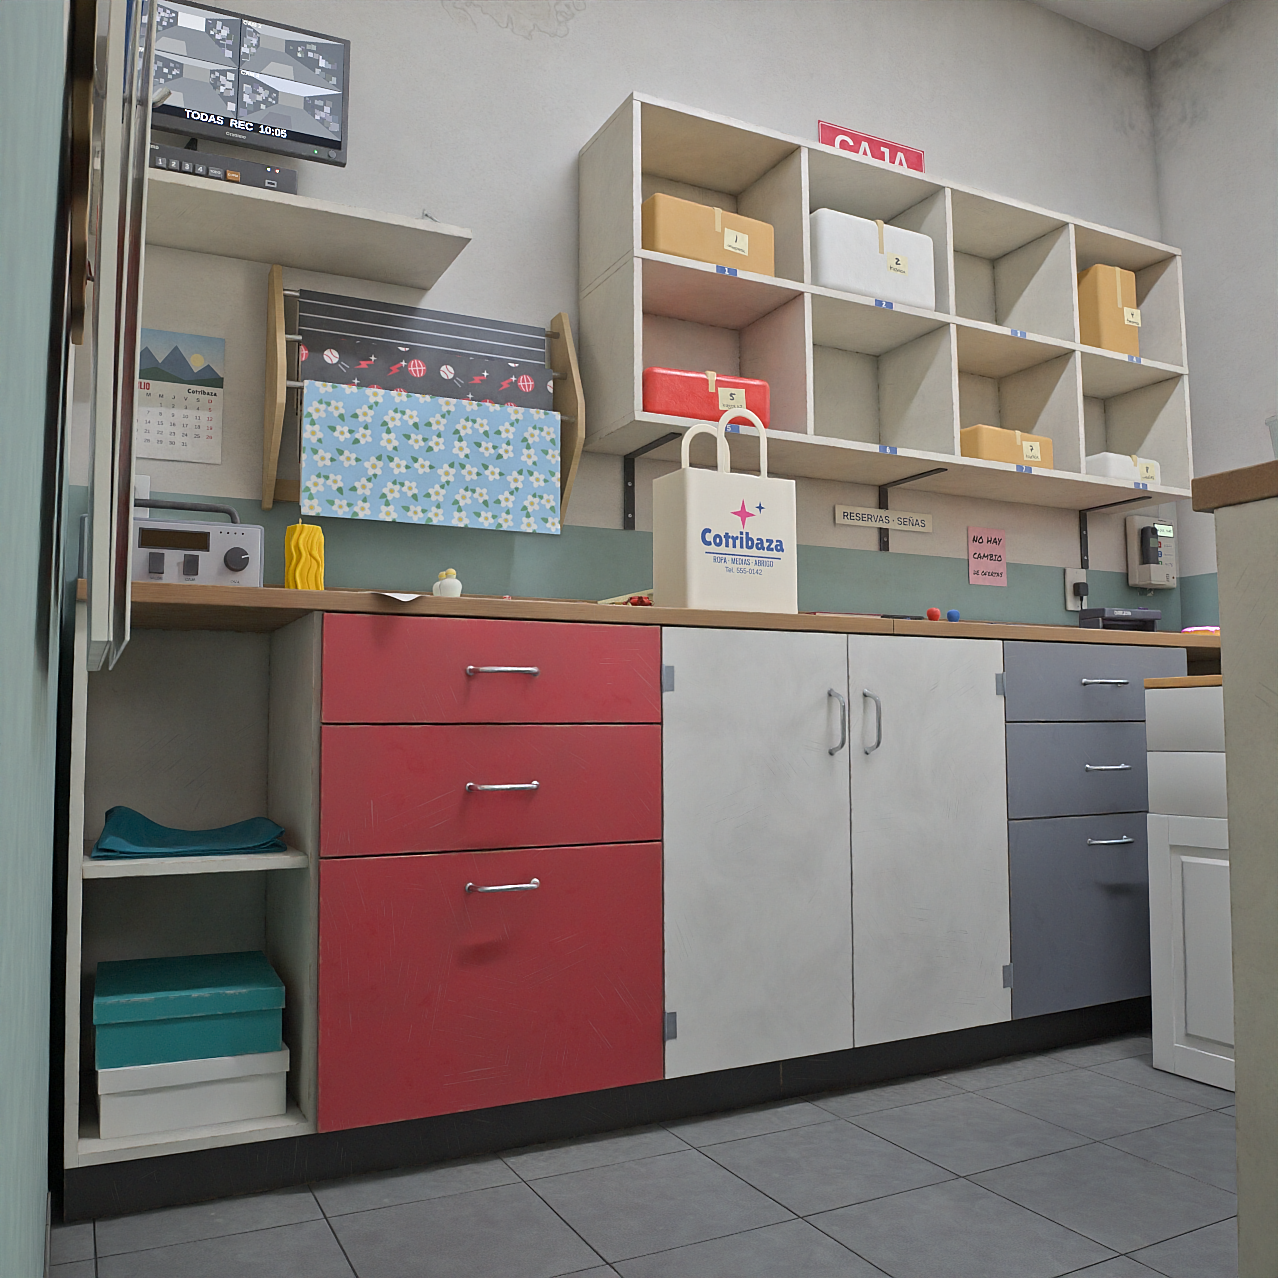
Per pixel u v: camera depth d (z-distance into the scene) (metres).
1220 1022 2.080
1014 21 3.108
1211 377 3.161
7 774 0.453
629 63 2.525
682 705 1.954
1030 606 2.961
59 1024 1.877
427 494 2.096
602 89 2.488
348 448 2.035
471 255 2.319
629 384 2.181
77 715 1.543
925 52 2.943
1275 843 0.953
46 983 1.284
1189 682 2.173
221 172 1.859
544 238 2.397
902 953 2.131
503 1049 1.764
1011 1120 1.933
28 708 0.634
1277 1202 0.935
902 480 2.676
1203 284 3.189
